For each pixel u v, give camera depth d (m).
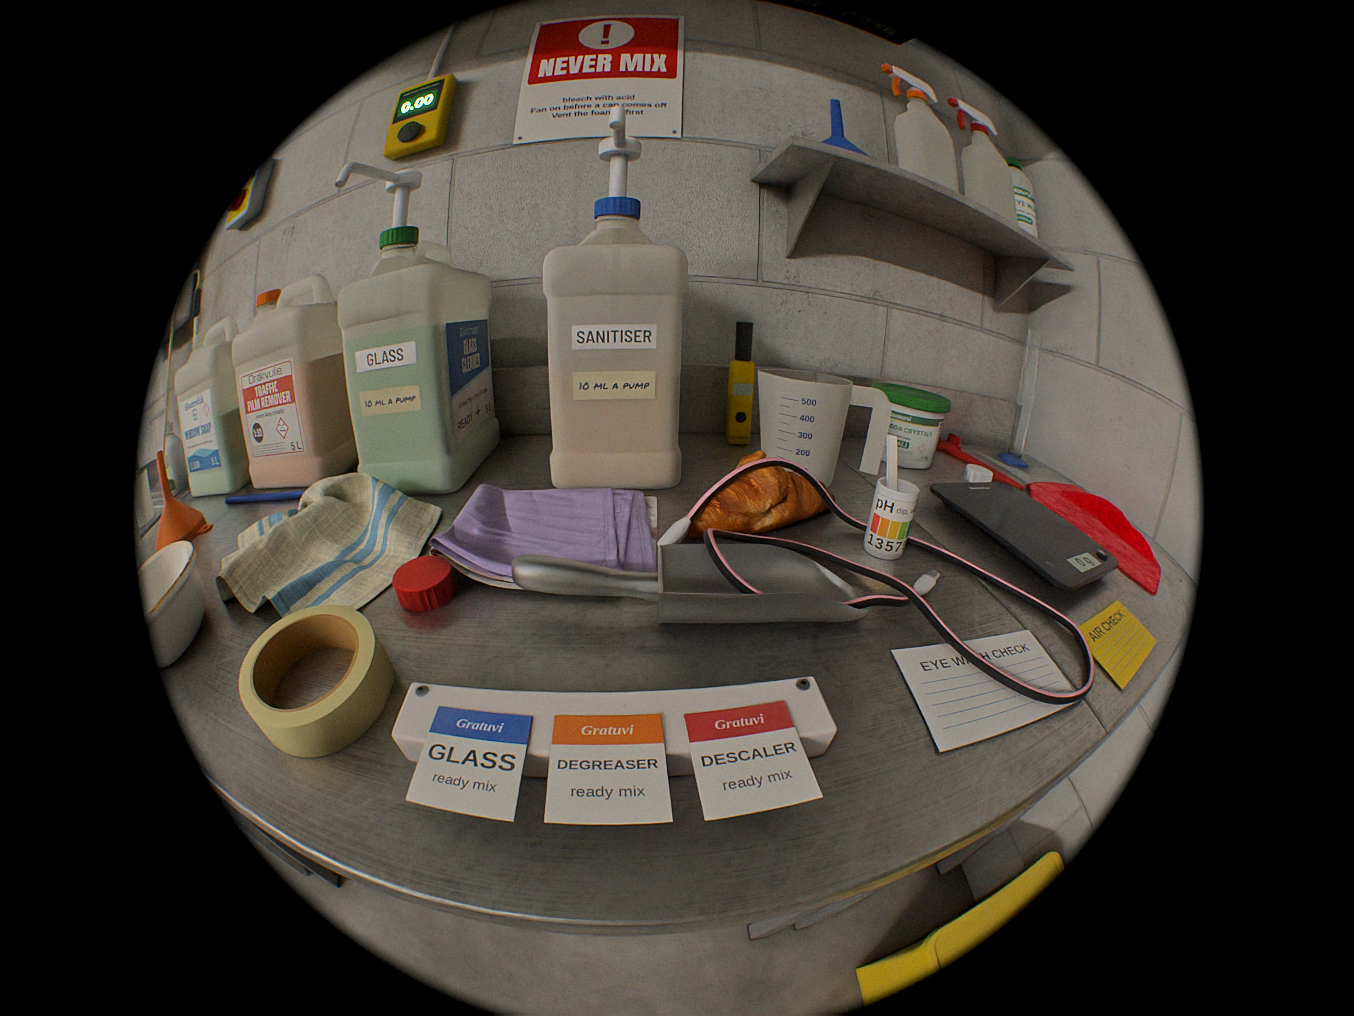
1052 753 0.130
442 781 0.122
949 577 0.291
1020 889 0.264
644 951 0.532
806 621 0.234
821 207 0.500
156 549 0.218
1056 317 0.501
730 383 0.537
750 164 0.467
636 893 0.108
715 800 0.127
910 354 0.613
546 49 0.329
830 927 0.552
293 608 0.215
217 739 0.102
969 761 0.145
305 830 0.091
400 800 0.126
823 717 0.161
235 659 0.162
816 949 0.501
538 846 0.122
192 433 0.342
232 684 0.144
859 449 0.588
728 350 0.594
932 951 0.235
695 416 0.614
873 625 0.246
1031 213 0.387
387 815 0.117
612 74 0.373
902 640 0.231
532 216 0.479
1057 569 0.260
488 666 0.209
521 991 0.373
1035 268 0.435
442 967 0.369
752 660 0.223
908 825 0.123
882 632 0.239
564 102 0.392
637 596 0.244
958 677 0.195
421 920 0.486
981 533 0.358
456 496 0.405
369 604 0.243
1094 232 0.308
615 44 0.339
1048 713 0.154
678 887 0.111
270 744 0.123
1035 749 0.138
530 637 0.233
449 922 0.510
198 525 0.293
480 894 0.097
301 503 0.307
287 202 0.357
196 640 0.157
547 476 0.456
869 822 0.129
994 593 0.269
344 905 0.412
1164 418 0.279
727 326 0.578
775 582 0.278
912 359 0.617
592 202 0.480
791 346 0.598
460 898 0.093
